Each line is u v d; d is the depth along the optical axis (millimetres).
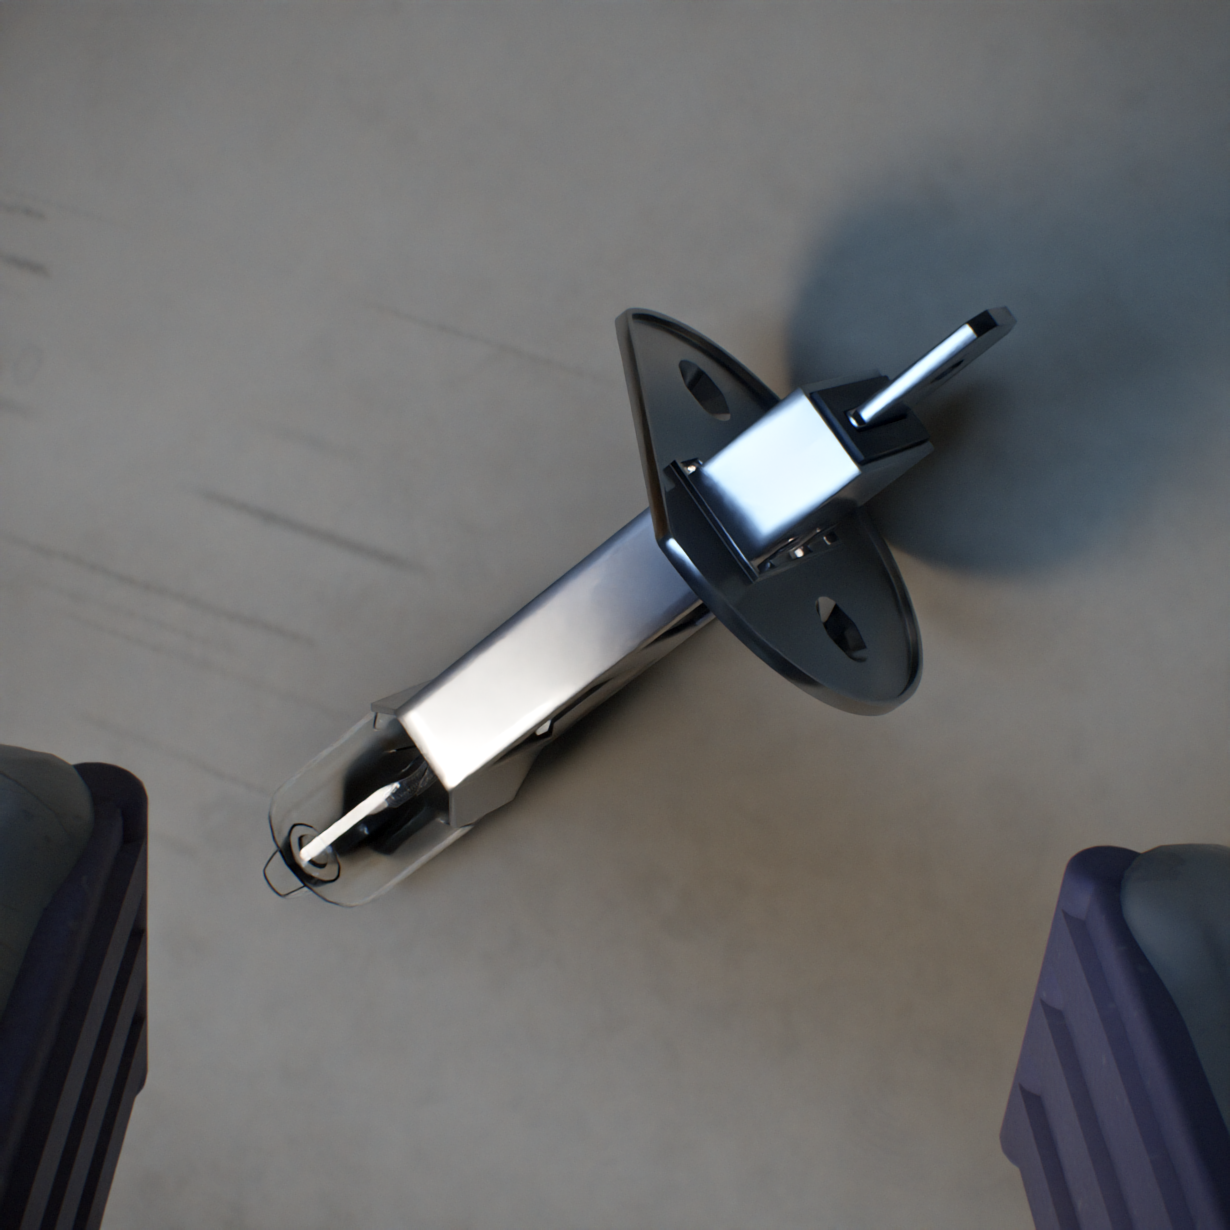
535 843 134
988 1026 129
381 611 136
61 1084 78
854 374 118
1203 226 126
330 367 136
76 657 140
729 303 131
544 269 133
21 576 141
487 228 134
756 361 131
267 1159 138
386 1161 137
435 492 135
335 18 136
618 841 133
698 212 131
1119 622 127
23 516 141
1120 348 127
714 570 111
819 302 130
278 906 138
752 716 131
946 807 129
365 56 135
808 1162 131
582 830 134
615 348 133
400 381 135
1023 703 128
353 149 136
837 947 131
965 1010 129
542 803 134
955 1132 130
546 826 134
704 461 116
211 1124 139
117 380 139
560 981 134
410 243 135
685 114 131
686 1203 133
